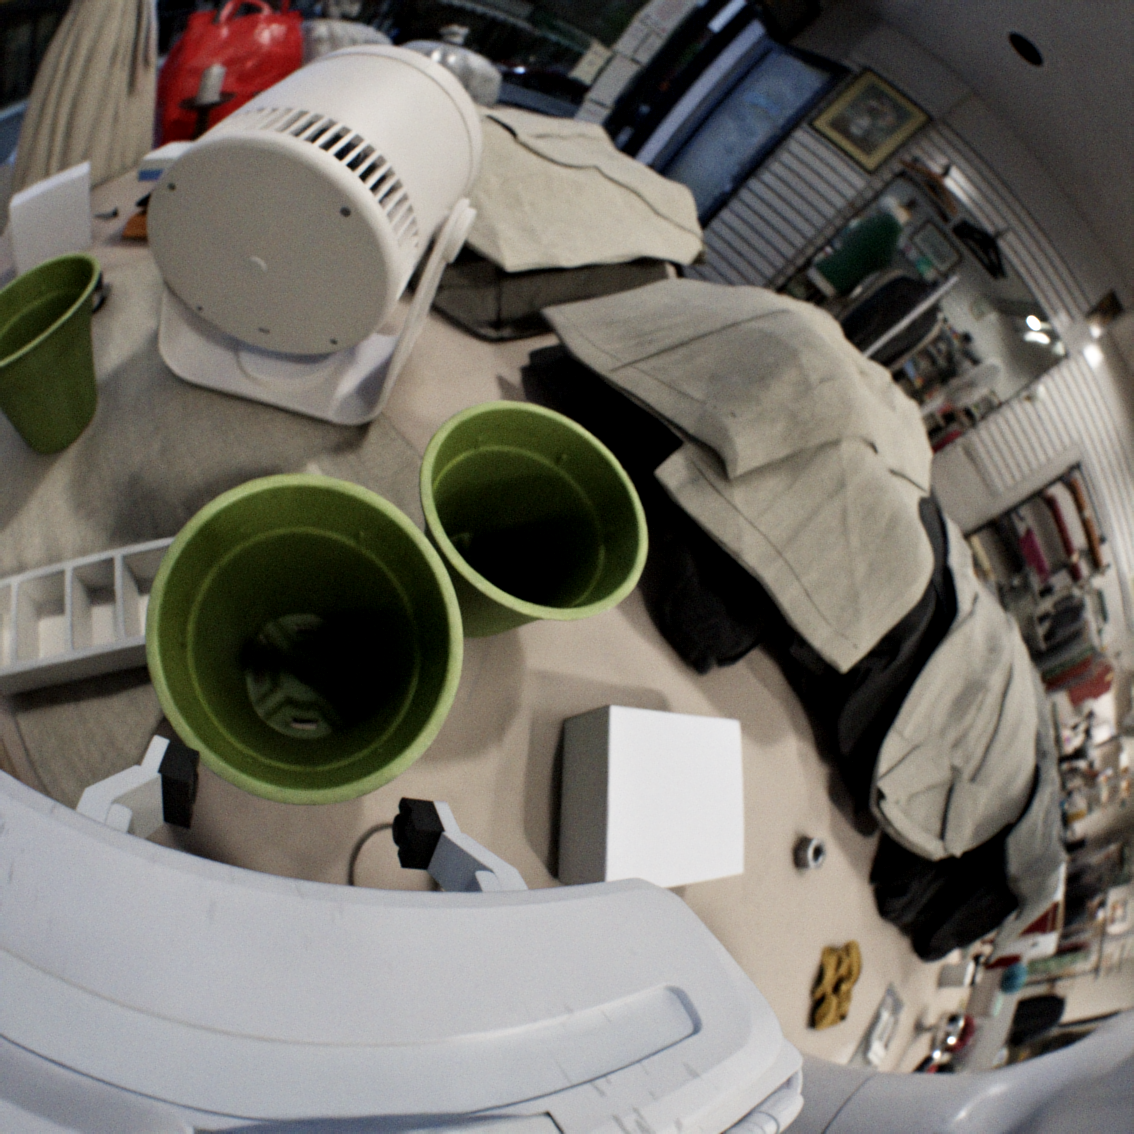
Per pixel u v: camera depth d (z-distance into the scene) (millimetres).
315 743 195
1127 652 1955
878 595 310
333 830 196
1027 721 334
